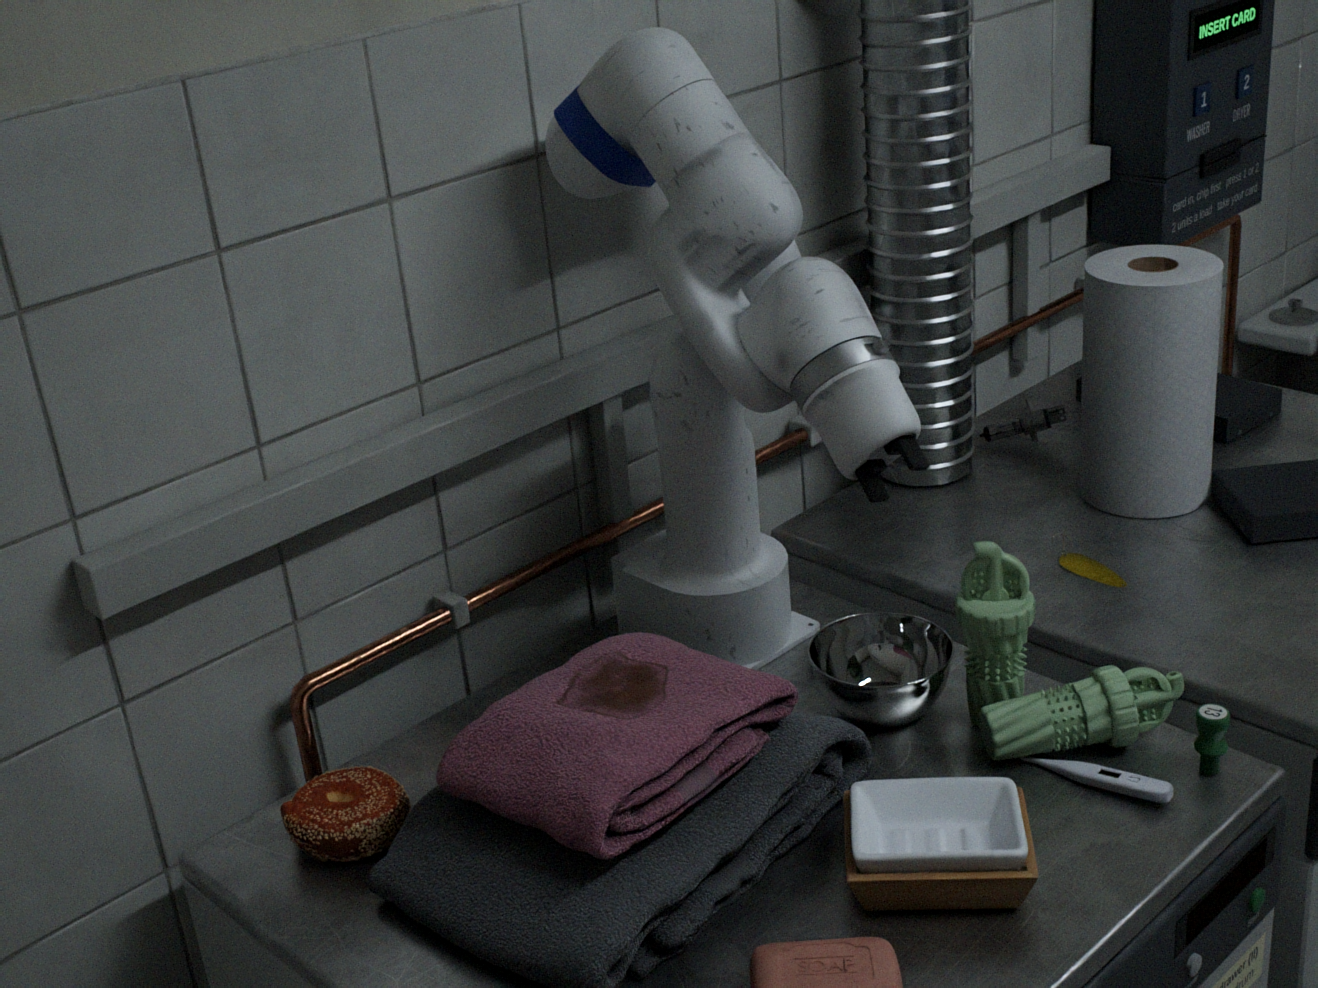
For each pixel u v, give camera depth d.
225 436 1.218
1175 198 1.903
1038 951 1.030
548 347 1.421
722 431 1.299
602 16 1.372
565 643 1.438
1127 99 1.878
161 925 1.287
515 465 1.428
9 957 1.201
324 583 1.315
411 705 1.412
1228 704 1.273
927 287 1.564
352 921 1.120
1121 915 1.053
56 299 1.103
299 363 1.247
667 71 1.200
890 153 1.521
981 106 1.773
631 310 1.480
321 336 1.255
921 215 1.534
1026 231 1.849
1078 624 1.386
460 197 1.315
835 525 1.597
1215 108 1.917
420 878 1.105
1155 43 1.828
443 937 1.096
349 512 1.315
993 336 1.844
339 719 1.360
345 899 1.142
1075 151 1.903
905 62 1.478
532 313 1.399
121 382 1.149
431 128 1.279
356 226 1.253
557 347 1.429
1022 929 1.050
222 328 1.194
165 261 1.150
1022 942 1.039
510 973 1.058
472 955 1.077
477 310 1.356
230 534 1.200
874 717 1.248
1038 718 1.193
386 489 1.290
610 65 1.217
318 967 1.081
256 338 1.216
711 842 1.089
